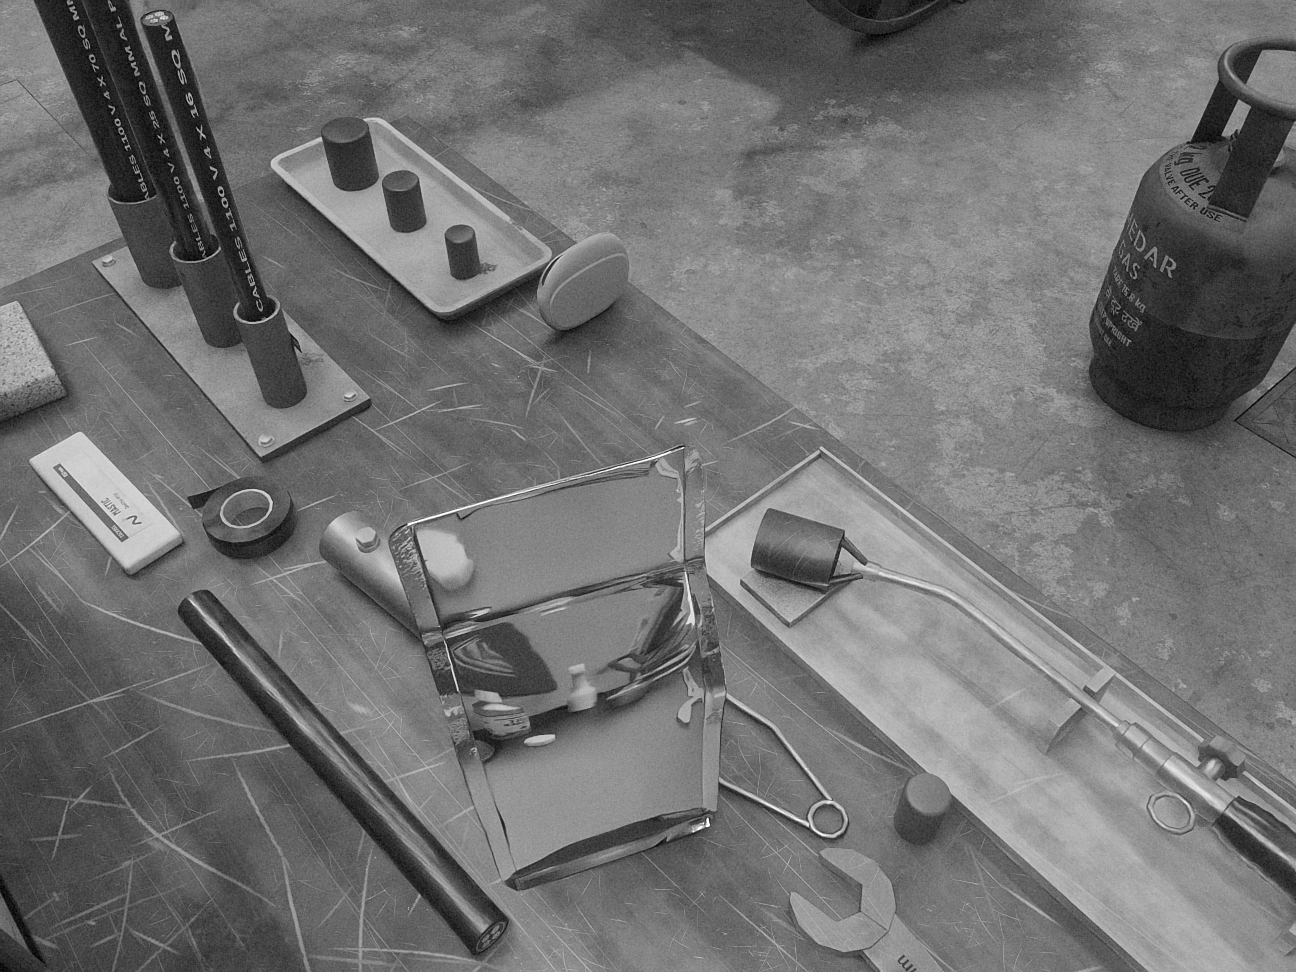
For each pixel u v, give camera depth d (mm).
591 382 964
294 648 795
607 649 543
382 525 865
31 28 3064
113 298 1037
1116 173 2610
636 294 1037
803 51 2966
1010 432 2089
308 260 1071
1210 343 1893
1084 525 1949
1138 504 1978
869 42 2994
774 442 918
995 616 806
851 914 674
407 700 768
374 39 3017
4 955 339
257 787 728
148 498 884
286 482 894
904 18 2998
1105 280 2039
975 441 2076
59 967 657
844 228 2483
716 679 574
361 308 1027
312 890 685
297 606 818
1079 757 735
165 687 775
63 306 1030
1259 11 3090
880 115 2770
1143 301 1920
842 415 2119
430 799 722
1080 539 1929
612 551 516
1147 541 1926
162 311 1013
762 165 2637
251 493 865
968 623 802
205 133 758
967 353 2226
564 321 987
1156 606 1840
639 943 664
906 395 2152
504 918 655
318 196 1131
